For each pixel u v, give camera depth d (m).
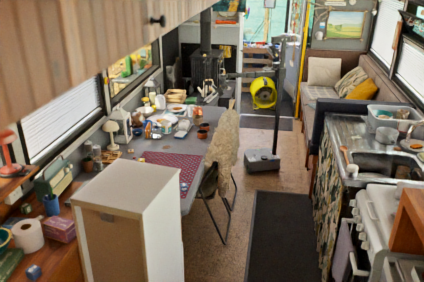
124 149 2.788
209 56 4.227
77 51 0.584
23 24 0.455
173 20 1.106
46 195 1.741
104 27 0.669
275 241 2.984
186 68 4.862
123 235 1.432
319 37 4.736
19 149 1.868
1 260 1.489
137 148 2.804
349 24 4.712
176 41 4.609
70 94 2.363
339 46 4.856
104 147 2.822
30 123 1.991
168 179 1.515
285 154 4.346
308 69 4.831
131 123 3.062
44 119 2.099
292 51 5.322
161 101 3.499
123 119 2.779
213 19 4.681
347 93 4.279
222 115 3.417
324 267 2.546
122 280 1.546
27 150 1.926
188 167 2.548
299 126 5.089
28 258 1.554
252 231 3.097
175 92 4.310
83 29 0.597
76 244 1.657
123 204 1.357
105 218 1.377
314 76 4.752
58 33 0.530
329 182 2.596
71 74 0.574
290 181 3.812
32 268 1.450
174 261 1.695
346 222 2.146
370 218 1.837
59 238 1.643
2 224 1.753
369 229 1.847
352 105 3.073
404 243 1.590
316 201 3.120
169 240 1.596
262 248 2.910
